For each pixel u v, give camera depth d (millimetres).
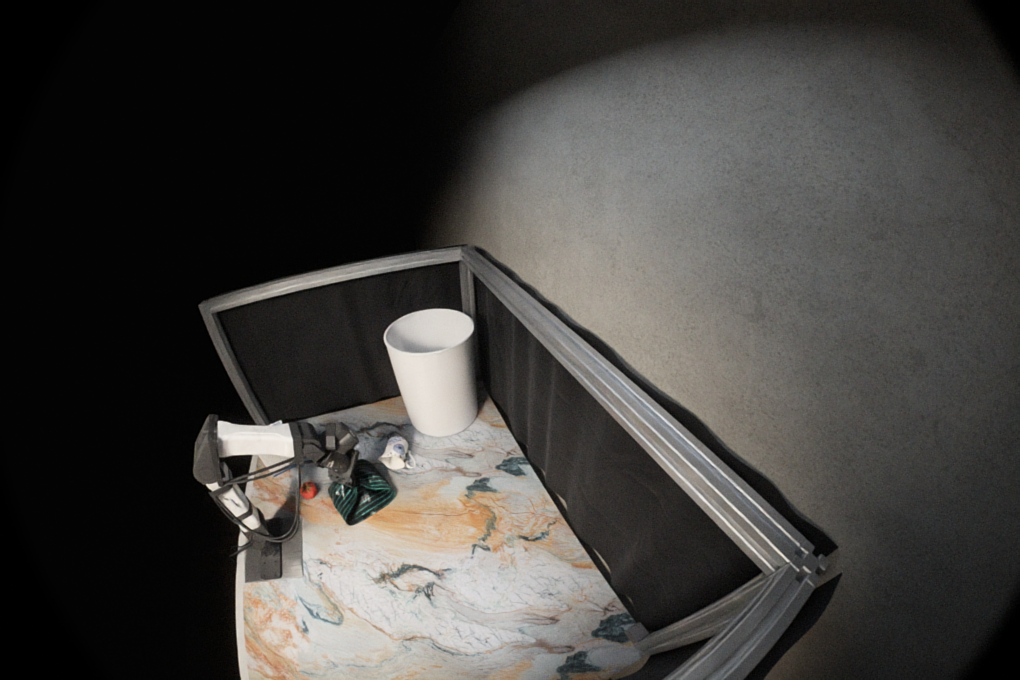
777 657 113
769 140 206
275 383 926
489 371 1219
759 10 146
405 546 676
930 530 91
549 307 644
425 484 858
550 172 562
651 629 494
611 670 421
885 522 139
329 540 645
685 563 399
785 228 221
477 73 780
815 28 113
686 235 331
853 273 171
